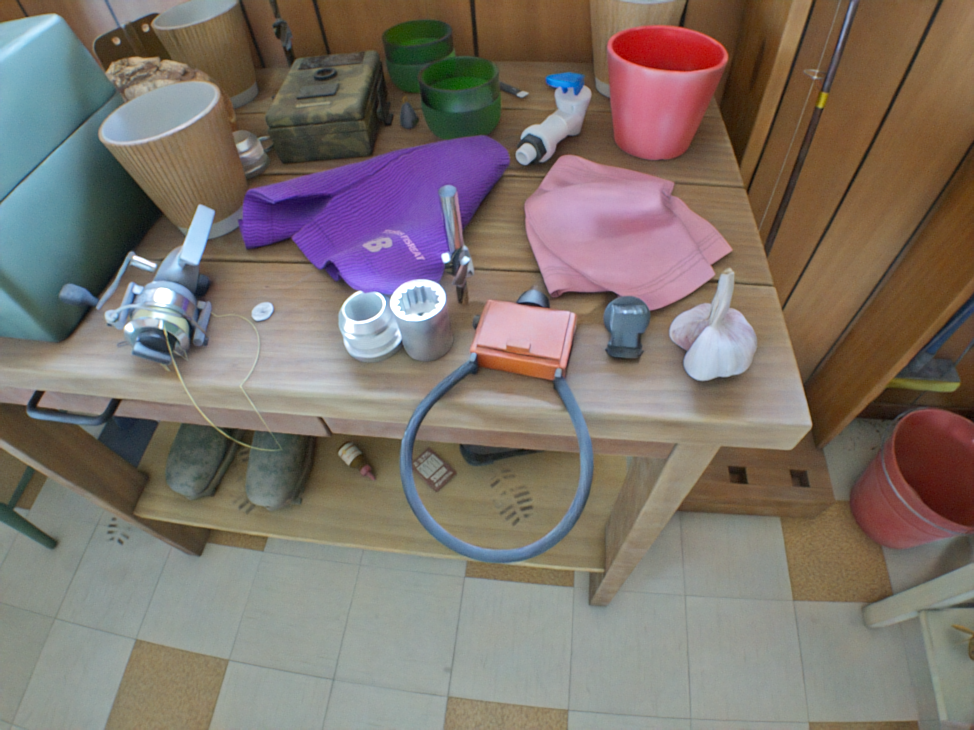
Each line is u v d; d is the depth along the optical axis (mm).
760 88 507
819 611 978
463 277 362
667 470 463
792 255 852
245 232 429
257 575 1072
